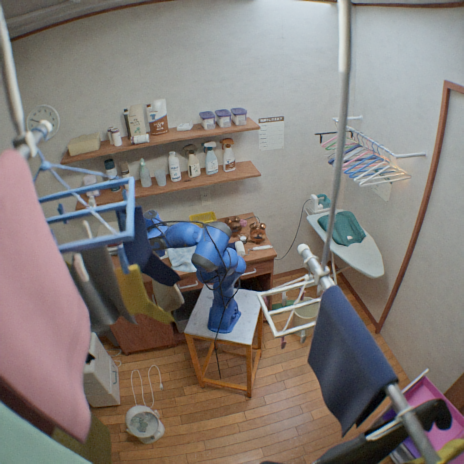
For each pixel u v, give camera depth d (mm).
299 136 2194
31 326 383
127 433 1782
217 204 2350
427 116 1450
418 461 538
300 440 1706
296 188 2443
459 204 1360
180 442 1744
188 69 1756
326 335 872
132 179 798
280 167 2302
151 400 2011
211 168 2027
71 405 400
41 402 324
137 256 928
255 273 2115
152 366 2253
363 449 582
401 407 537
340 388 794
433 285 1658
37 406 314
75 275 753
